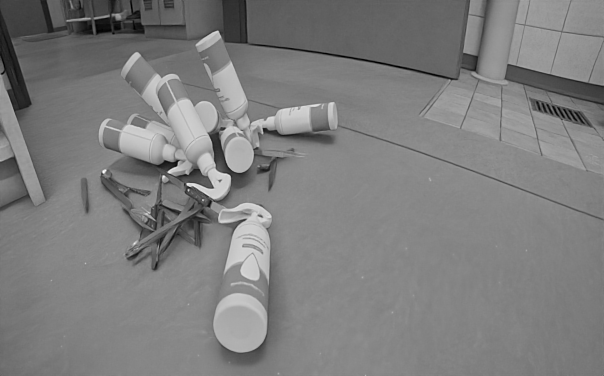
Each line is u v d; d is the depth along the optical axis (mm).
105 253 350
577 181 509
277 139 619
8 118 367
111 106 823
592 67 1011
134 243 362
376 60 1265
